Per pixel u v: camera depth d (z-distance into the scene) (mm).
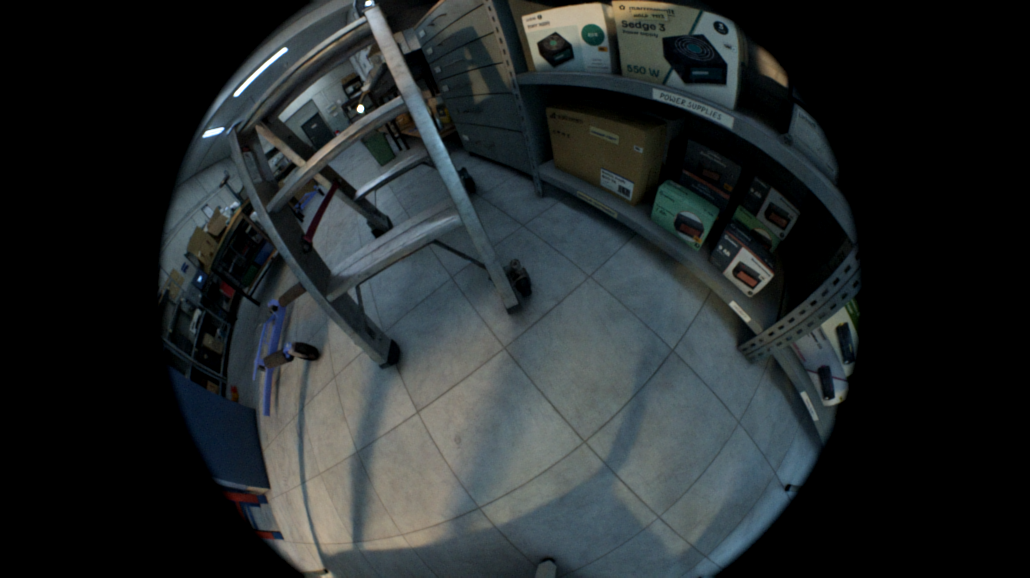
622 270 580
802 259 274
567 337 528
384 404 539
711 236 426
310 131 4783
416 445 461
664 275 537
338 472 429
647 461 328
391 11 378
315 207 1903
